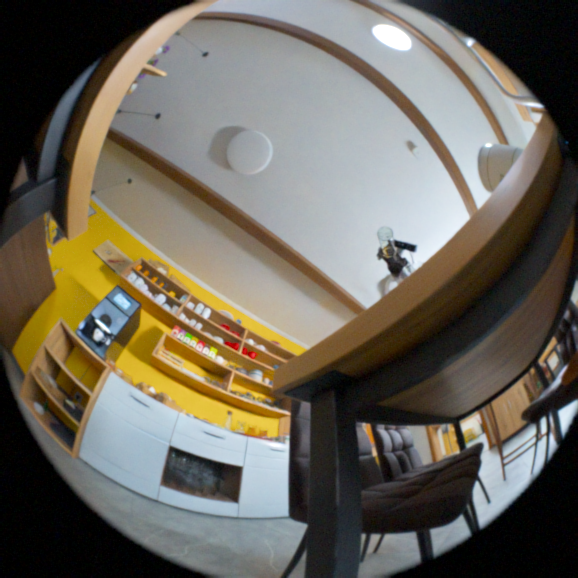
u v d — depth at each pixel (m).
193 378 1.402
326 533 0.067
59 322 0.506
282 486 0.944
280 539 0.303
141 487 0.330
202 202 1.868
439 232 1.932
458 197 1.616
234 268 2.384
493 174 0.156
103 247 1.504
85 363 0.800
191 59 0.667
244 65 0.889
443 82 0.697
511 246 0.108
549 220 0.059
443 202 1.698
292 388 0.260
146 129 1.194
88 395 0.660
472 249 0.126
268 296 2.633
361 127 1.351
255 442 1.171
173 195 1.788
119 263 1.631
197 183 1.628
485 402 0.575
